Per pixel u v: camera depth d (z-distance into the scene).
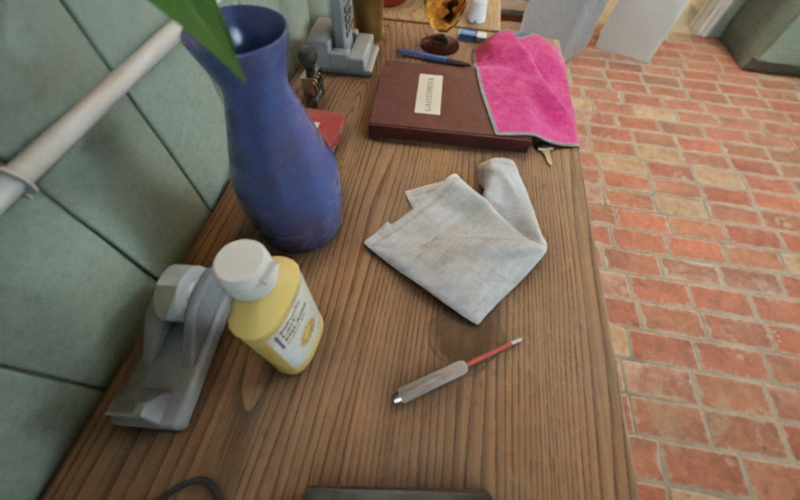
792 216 1.521
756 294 1.303
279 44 0.224
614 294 1.283
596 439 0.297
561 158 0.489
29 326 0.250
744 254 1.400
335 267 0.381
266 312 0.218
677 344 1.185
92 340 0.302
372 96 0.556
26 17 0.220
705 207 1.536
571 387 0.320
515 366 0.328
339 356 0.329
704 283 1.321
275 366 0.300
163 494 0.249
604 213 1.497
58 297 0.267
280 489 0.271
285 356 0.268
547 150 0.493
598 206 1.518
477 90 0.535
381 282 0.373
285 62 0.244
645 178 1.622
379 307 0.357
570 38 1.987
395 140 0.500
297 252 0.383
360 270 0.380
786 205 1.555
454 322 0.350
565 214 0.433
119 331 0.329
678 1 1.913
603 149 1.725
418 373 0.322
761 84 2.095
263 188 0.297
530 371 0.326
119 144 0.298
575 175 0.472
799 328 1.233
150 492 0.267
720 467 0.989
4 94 0.215
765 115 1.923
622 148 1.734
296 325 0.260
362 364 0.325
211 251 0.388
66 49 0.245
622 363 1.145
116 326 0.325
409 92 0.527
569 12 1.908
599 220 1.475
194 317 0.296
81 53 0.256
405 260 0.377
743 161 1.708
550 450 0.291
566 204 0.442
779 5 1.976
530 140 0.475
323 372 0.320
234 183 0.313
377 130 0.490
